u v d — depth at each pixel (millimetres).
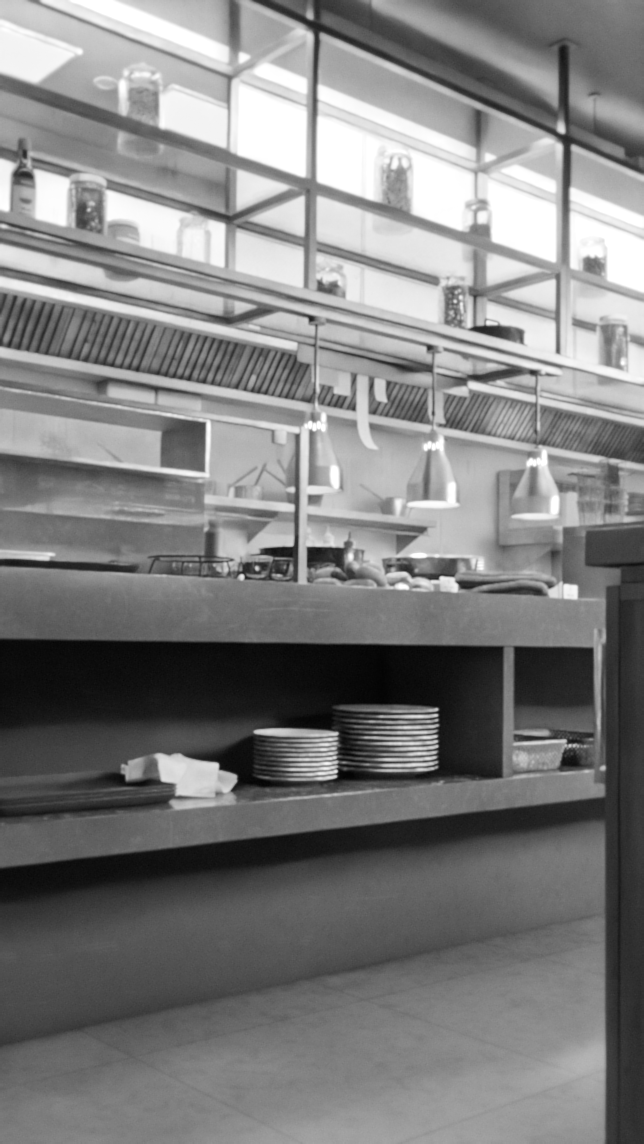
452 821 3187
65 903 2446
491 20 4275
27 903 2392
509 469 7887
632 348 5366
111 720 2793
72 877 2458
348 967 2933
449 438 7514
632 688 1254
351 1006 2634
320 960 2876
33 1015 2391
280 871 2807
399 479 7363
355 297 4285
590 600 3265
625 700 1260
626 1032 1238
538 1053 2350
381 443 7276
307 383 6652
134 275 3267
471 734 3097
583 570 4698
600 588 4633
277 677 3115
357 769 2934
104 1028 2460
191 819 2402
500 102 4423
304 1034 2442
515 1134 1959
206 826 2424
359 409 4279
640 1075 1223
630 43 4422
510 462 8042
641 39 4392
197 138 4562
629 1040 1235
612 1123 1247
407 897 3070
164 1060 2279
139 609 2340
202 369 6226
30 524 3137
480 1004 2664
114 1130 1951
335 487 3571
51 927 2424
